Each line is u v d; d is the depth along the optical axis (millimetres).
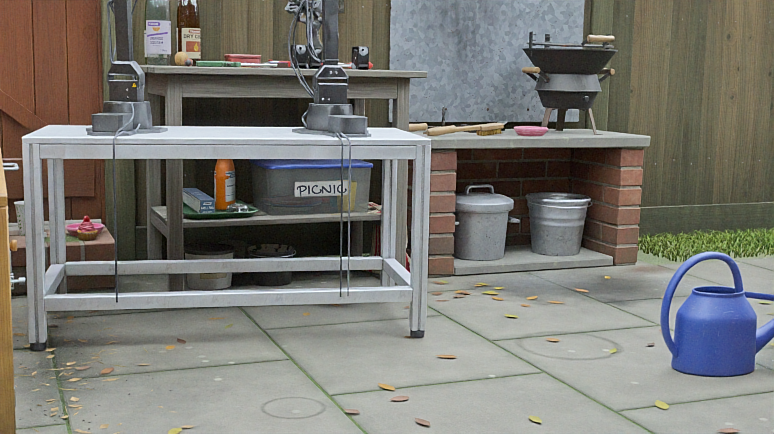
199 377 2387
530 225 3891
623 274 3696
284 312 3029
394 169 3130
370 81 3297
